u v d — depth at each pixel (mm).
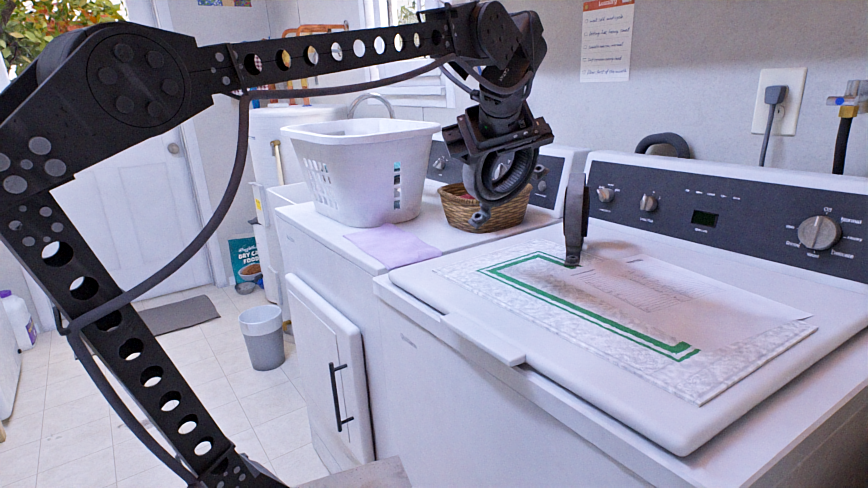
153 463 1860
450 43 551
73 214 2947
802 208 876
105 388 341
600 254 968
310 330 1405
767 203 919
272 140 2288
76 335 326
